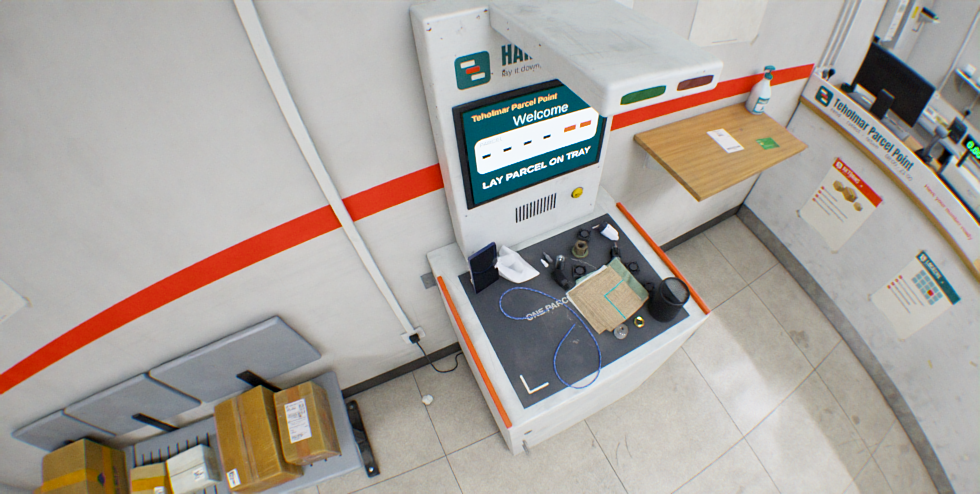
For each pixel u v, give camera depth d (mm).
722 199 1864
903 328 1227
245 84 511
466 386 1609
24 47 218
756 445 1362
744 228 2097
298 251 836
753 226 2051
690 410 1494
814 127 1439
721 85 1101
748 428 1414
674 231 1852
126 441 1013
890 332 1307
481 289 980
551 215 1044
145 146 472
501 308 951
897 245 1193
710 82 421
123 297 633
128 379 782
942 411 1005
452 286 1000
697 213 1828
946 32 1443
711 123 1135
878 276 1329
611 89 363
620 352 873
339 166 728
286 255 826
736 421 1440
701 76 405
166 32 377
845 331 1589
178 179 552
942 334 1011
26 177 331
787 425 1394
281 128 603
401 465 1398
